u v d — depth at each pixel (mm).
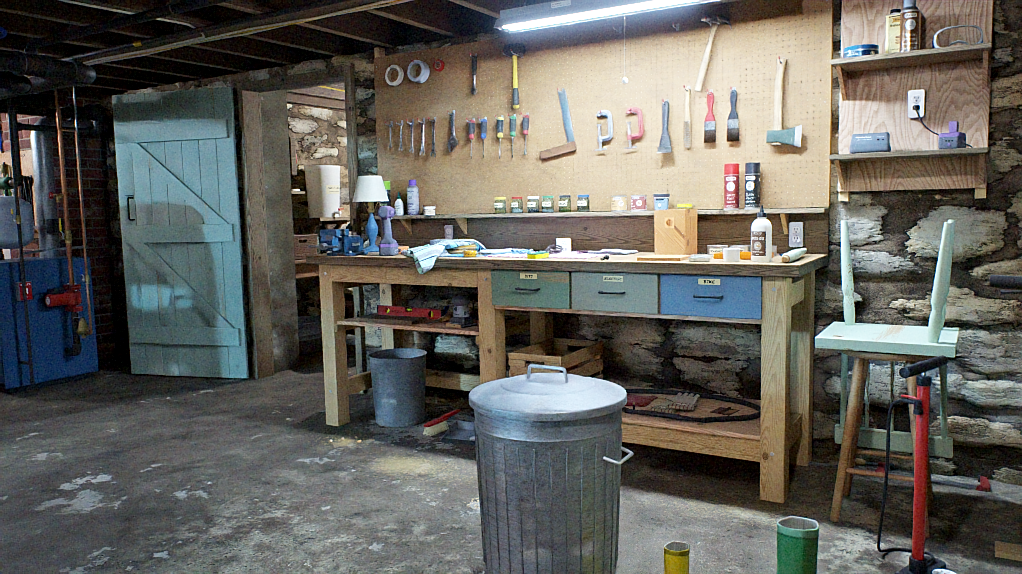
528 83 3915
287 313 5548
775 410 2879
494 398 2181
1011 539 2548
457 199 4211
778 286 2830
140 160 5284
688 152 3521
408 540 2653
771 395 2881
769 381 2880
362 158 4622
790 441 3094
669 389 3745
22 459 3634
